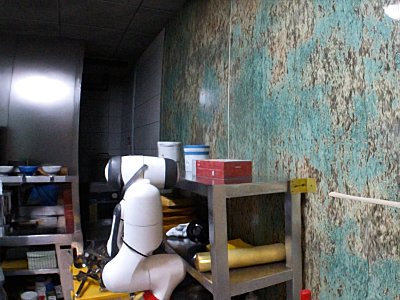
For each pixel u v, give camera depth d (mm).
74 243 1934
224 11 1608
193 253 1131
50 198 2411
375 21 840
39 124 2431
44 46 2468
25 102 2354
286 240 1023
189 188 998
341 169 926
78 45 2677
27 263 1842
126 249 789
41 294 1917
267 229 1219
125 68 3892
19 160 2092
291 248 1001
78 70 2677
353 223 880
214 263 839
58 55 2555
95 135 4058
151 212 801
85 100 3991
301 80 1083
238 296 1178
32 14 2005
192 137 1883
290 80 1132
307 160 1046
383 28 819
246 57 1391
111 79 4239
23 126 2336
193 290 1171
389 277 772
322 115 997
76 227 2076
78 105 2668
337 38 954
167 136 2317
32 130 2387
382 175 811
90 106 4033
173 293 1339
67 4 1956
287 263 1016
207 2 1815
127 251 787
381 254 798
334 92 958
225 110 1533
